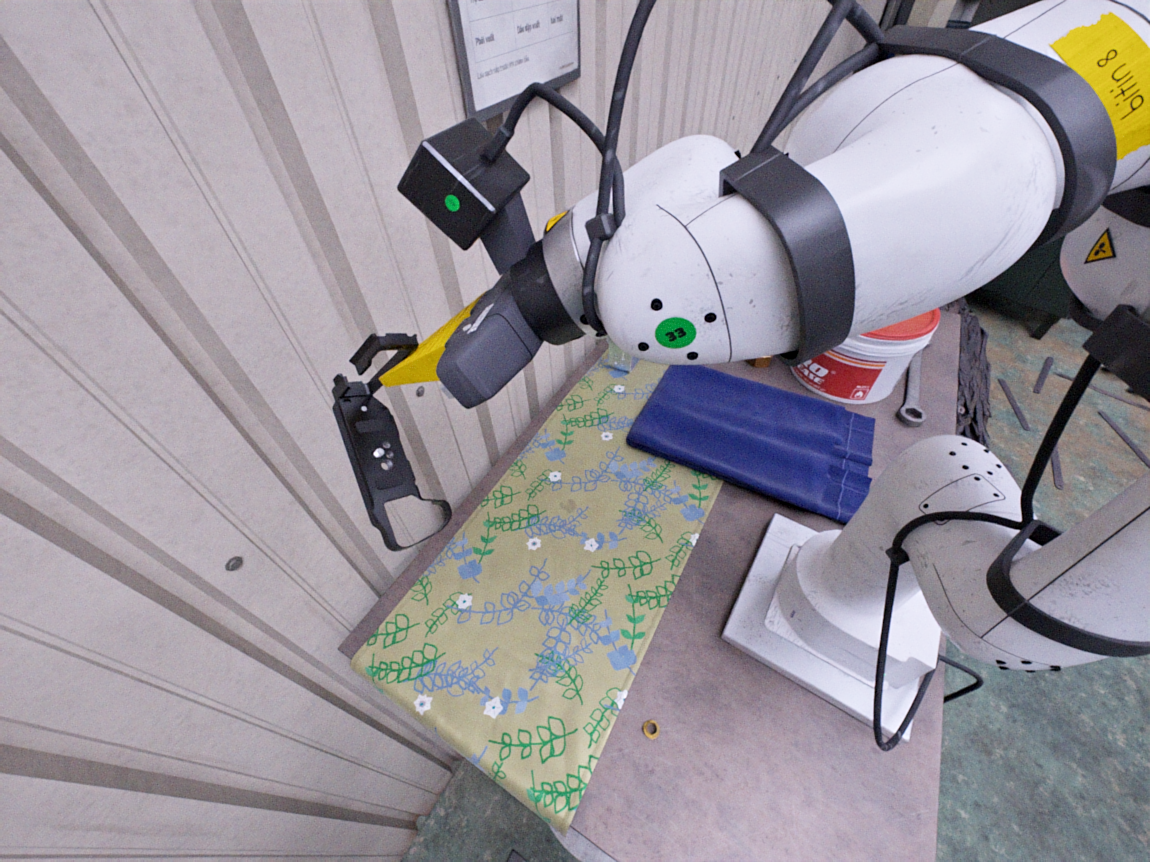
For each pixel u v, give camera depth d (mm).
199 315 333
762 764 467
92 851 404
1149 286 202
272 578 467
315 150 359
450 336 304
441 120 450
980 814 1075
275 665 523
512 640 556
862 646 461
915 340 699
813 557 515
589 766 471
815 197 162
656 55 776
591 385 855
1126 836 1041
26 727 342
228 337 352
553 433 779
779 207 164
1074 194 158
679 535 642
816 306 175
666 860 422
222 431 372
